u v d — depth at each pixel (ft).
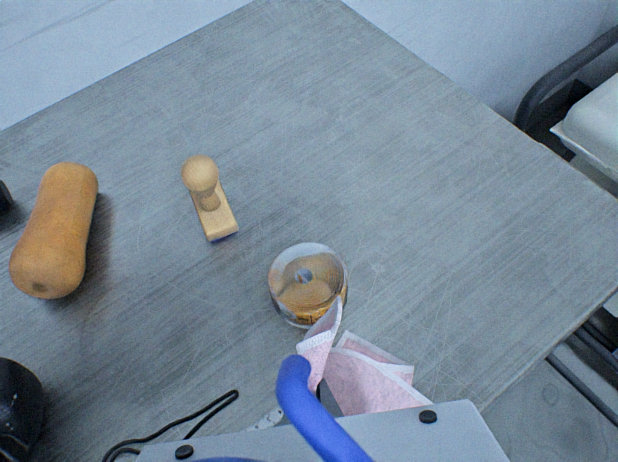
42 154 1.869
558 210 1.601
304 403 0.233
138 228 1.673
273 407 1.351
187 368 1.421
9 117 1.954
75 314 1.529
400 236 1.591
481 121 1.809
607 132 2.932
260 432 0.619
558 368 4.032
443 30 3.309
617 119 2.934
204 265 1.585
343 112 1.876
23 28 1.782
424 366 1.379
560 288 1.468
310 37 2.103
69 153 1.863
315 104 1.906
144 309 1.522
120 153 1.846
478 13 3.427
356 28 2.113
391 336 1.428
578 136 3.075
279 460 0.560
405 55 2.010
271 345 1.438
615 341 4.173
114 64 2.075
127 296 1.548
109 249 1.639
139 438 1.334
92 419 1.367
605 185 3.755
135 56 2.108
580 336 3.780
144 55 2.130
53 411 1.385
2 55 1.797
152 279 1.572
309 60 2.032
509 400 3.993
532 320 1.425
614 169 2.995
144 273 1.585
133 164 1.815
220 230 1.585
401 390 1.129
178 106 1.949
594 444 3.793
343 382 0.950
